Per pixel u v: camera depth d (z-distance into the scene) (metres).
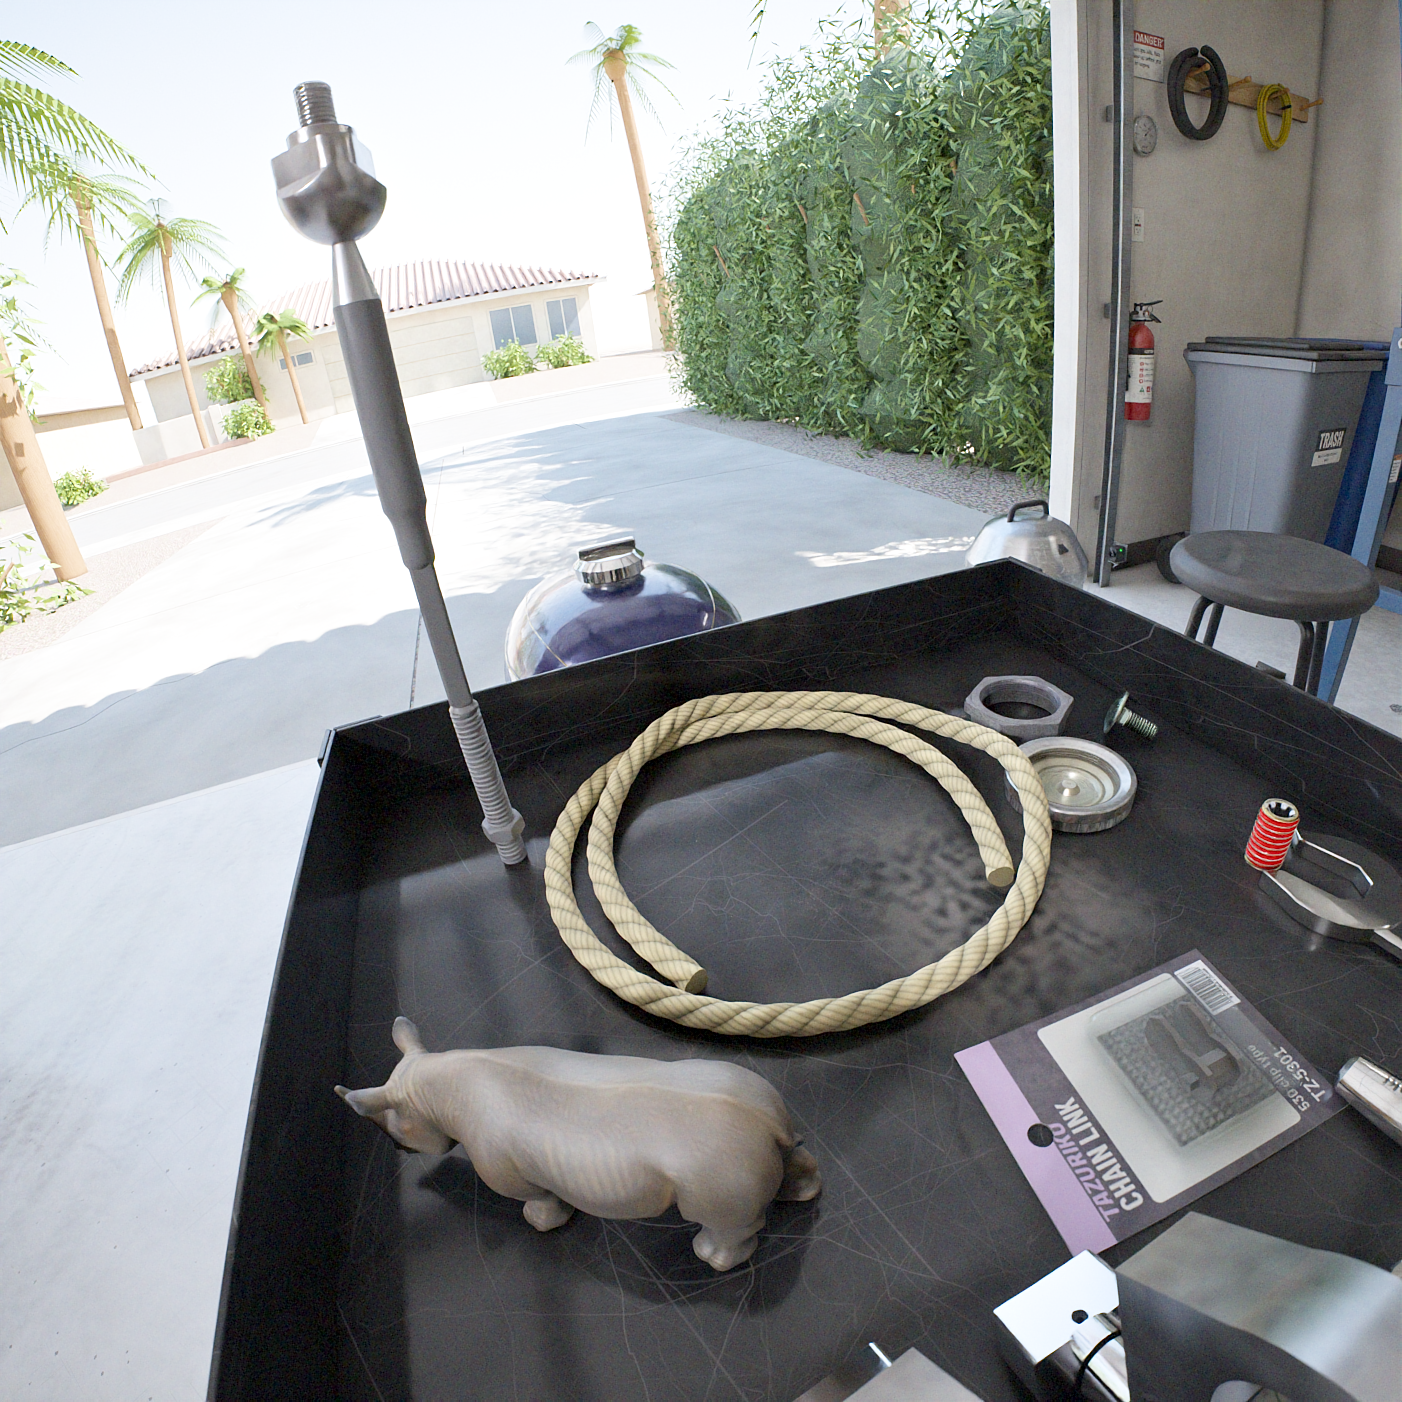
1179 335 2.286
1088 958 0.226
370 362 0.202
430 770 0.358
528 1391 0.130
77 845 1.707
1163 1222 0.147
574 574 0.709
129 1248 0.766
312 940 0.226
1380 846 0.241
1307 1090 0.167
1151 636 0.341
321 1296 0.142
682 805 0.334
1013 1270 0.145
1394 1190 0.137
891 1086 0.197
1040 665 0.414
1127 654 0.361
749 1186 0.133
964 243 3.702
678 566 0.736
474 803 0.352
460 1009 0.237
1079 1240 0.147
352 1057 0.219
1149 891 0.248
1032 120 2.742
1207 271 2.207
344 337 0.198
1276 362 1.820
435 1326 0.143
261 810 1.790
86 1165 0.875
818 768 0.348
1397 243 1.999
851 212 4.565
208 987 1.225
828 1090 0.199
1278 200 2.179
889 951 0.244
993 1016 0.213
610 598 0.627
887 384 4.730
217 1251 0.775
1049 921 0.244
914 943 0.245
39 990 1.215
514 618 0.724
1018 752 0.300
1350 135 1.994
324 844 0.270
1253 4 1.785
